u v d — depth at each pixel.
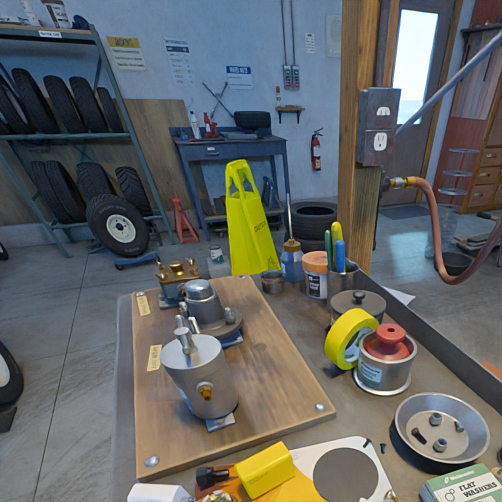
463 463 0.442
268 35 2.914
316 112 3.486
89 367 1.878
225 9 2.697
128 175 2.888
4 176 2.827
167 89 2.883
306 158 3.765
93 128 2.591
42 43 2.429
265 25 2.862
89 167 2.759
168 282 0.644
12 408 1.603
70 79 2.403
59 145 2.837
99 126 2.586
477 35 3.448
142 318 0.660
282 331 0.637
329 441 0.464
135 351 0.578
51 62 2.509
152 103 2.900
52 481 1.337
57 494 1.295
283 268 0.820
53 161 2.687
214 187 3.576
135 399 0.490
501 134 3.812
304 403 0.493
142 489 0.348
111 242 2.682
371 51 0.578
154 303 0.706
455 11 3.363
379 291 0.729
